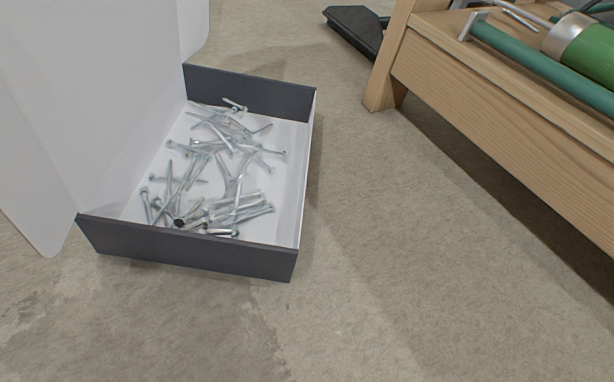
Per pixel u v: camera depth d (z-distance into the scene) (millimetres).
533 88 389
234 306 362
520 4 626
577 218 389
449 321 388
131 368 309
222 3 905
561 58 442
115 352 316
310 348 344
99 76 312
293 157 533
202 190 460
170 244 342
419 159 581
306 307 373
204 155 506
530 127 405
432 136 634
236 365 324
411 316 385
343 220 464
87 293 348
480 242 475
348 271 412
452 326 384
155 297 355
